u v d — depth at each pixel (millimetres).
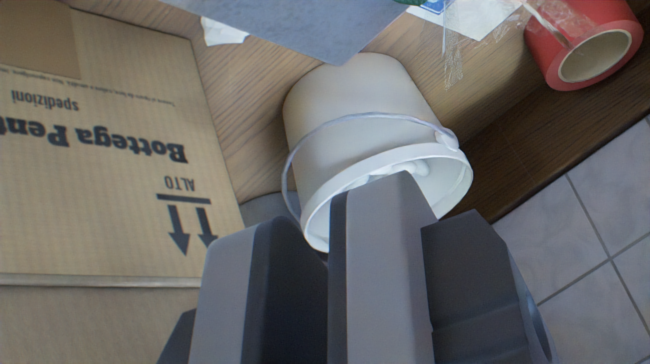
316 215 642
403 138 580
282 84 613
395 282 57
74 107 401
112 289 362
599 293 758
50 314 323
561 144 790
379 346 53
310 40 465
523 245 805
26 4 408
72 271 346
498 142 825
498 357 55
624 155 768
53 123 383
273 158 699
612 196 767
